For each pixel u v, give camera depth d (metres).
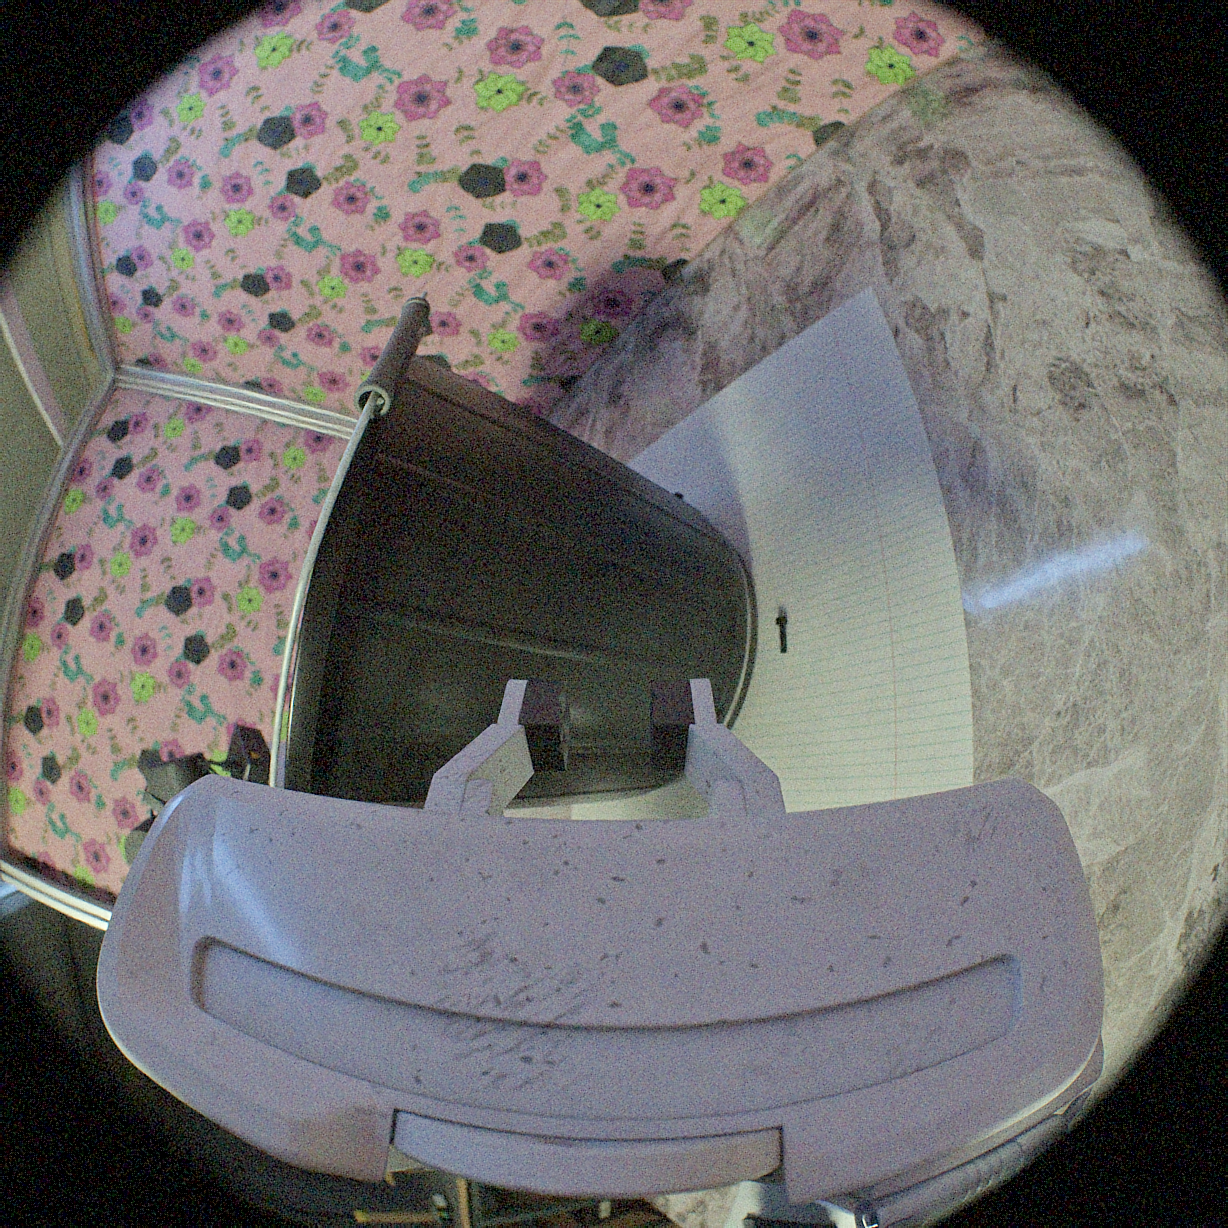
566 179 0.438
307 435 0.848
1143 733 0.120
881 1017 0.053
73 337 0.961
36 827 0.398
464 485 0.220
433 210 0.472
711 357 0.466
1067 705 0.158
